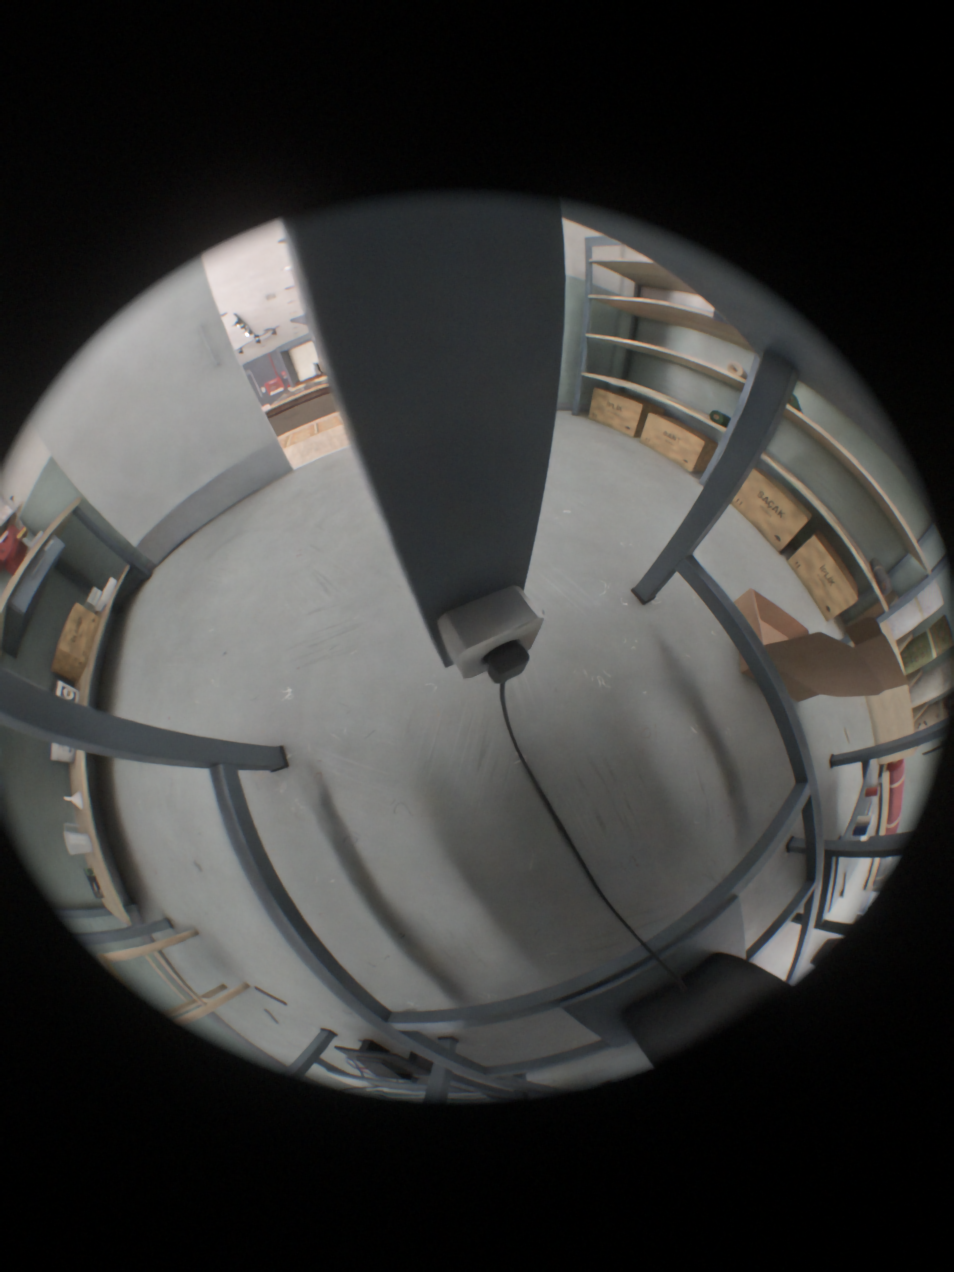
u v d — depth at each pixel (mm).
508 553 186
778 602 553
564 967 210
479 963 245
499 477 120
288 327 1964
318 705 540
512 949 263
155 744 187
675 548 413
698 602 580
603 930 256
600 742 463
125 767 443
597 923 270
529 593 623
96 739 92
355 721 521
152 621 770
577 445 1035
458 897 343
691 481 912
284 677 577
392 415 71
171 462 607
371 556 722
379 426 73
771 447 470
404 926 307
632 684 506
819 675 247
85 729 80
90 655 474
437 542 148
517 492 134
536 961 234
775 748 358
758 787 328
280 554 788
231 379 446
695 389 635
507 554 186
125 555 734
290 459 1318
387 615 626
